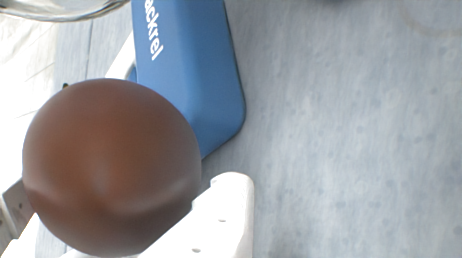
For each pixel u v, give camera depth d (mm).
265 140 147
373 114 115
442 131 100
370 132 115
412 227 104
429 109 103
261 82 151
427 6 105
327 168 125
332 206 123
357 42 121
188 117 146
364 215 114
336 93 125
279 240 138
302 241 130
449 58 100
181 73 150
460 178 96
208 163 172
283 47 144
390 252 108
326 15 130
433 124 102
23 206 113
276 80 145
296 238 132
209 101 145
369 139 115
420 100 105
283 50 144
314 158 129
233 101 151
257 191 148
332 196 123
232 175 99
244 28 161
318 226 126
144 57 173
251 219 88
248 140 154
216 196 90
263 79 150
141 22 178
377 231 111
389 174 110
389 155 110
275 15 148
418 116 105
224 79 152
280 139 141
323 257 124
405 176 106
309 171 130
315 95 131
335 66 126
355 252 116
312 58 133
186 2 157
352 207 117
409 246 104
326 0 131
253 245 147
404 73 109
